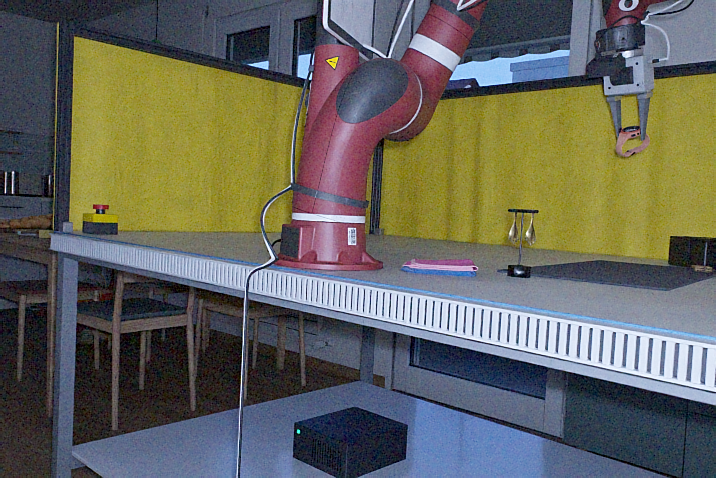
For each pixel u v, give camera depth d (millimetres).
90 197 1861
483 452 1974
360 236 1162
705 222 1855
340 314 1021
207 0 4517
